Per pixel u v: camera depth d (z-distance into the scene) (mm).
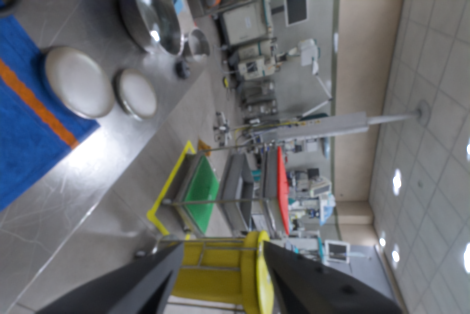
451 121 2711
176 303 1412
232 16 3525
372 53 4030
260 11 3425
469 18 2311
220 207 1643
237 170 1882
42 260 260
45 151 272
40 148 267
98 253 1233
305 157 5798
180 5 590
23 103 258
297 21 3670
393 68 4034
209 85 3106
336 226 6547
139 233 1527
